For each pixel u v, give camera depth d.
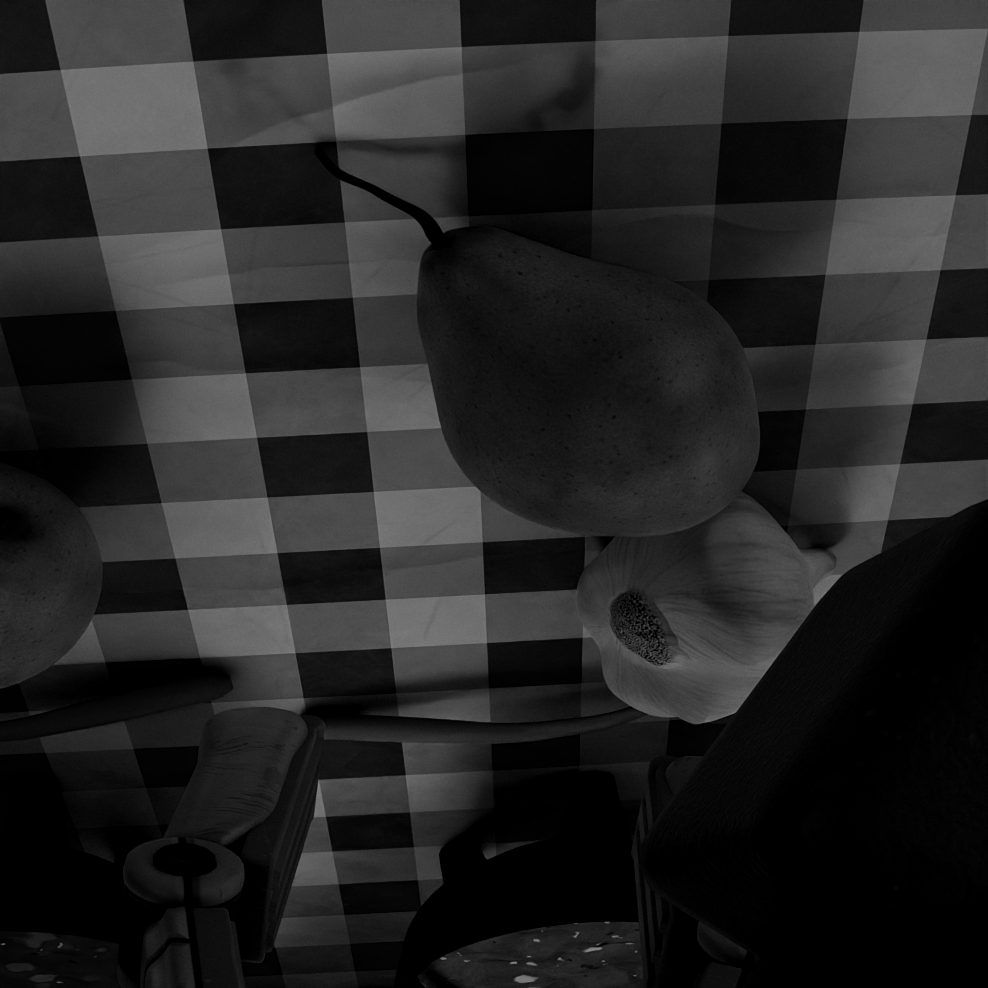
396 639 0.590
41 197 0.445
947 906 0.093
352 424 0.513
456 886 0.634
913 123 0.443
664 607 0.514
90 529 0.500
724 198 0.458
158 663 0.593
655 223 0.463
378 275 0.471
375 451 0.522
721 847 0.100
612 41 0.420
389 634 0.588
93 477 0.523
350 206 0.453
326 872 0.702
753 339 0.496
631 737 0.642
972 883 0.094
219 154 0.438
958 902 0.093
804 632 0.116
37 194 0.444
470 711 0.624
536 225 0.461
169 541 0.547
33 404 0.500
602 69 0.426
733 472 0.454
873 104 0.438
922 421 0.525
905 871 0.093
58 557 0.478
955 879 0.094
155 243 0.459
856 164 0.452
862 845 0.093
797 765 0.096
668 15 0.415
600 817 0.646
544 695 0.619
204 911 0.212
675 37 0.420
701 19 0.416
